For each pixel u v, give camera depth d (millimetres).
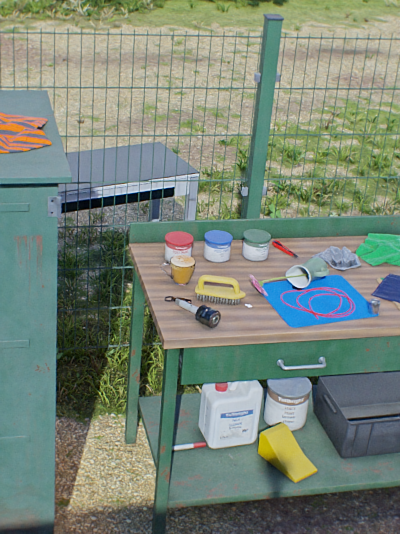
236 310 3193
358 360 3231
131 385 3810
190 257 3306
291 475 3513
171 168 4495
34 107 3090
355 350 3208
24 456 3098
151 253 3498
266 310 3208
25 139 2807
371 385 3907
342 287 3378
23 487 3156
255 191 4187
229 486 3464
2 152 2738
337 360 3211
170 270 3398
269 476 3528
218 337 3045
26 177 2611
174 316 3130
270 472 3548
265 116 4031
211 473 3518
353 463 3630
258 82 3995
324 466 3602
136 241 3555
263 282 3374
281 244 3618
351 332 3151
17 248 2748
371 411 3918
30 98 3162
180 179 4462
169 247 3424
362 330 3158
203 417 3650
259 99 3993
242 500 3442
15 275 2787
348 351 3204
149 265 3418
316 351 3174
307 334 3116
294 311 3208
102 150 4623
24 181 2614
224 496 3416
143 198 4410
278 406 3726
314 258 3384
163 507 3369
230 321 3129
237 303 3229
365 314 3227
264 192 4221
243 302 3242
